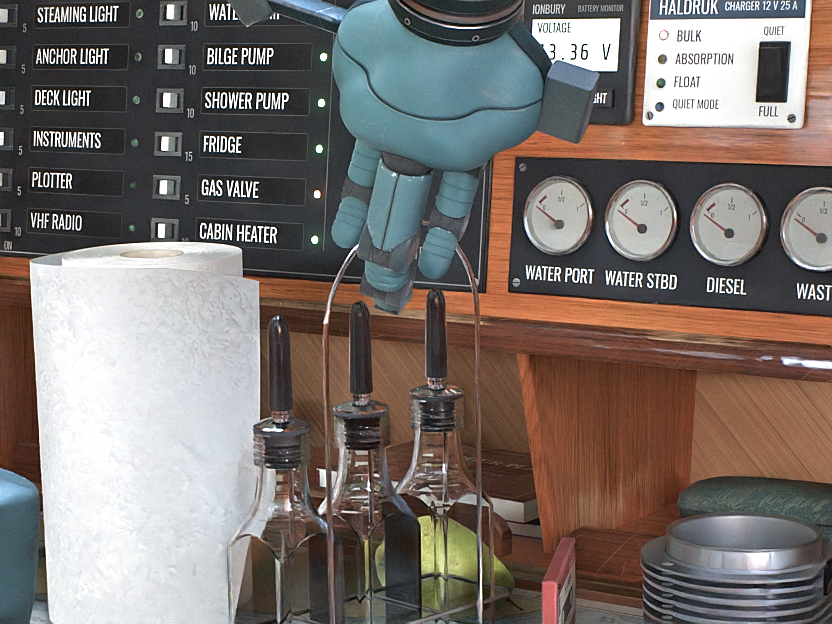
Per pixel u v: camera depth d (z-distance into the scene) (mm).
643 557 1207
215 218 1594
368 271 1043
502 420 1818
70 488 1400
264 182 1565
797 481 1591
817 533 1198
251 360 1386
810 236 1314
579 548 1519
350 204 1097
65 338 1392
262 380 1970
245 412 1379
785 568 1169
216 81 1587
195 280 1378
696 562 1182
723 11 1339
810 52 1313
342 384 1916
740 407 1686
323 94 1530
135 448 1374
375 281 1046
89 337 1383
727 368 1346
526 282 1437
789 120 1315
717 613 1177
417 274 1489
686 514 1602
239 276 1420
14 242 1719
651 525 1634
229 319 1382
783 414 1665
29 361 1856
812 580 1170
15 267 1725
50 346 1401
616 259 1396
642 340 1380
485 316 1455
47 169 1694
